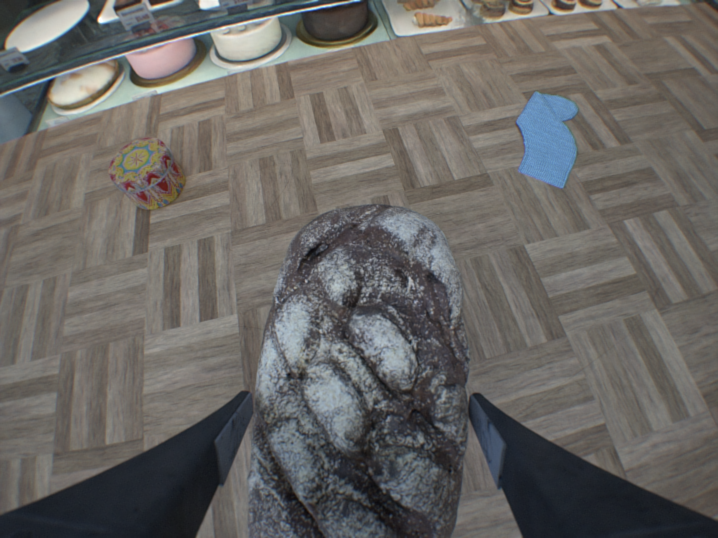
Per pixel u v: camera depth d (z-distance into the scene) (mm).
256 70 579
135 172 421
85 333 392
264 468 135
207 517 303
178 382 360
